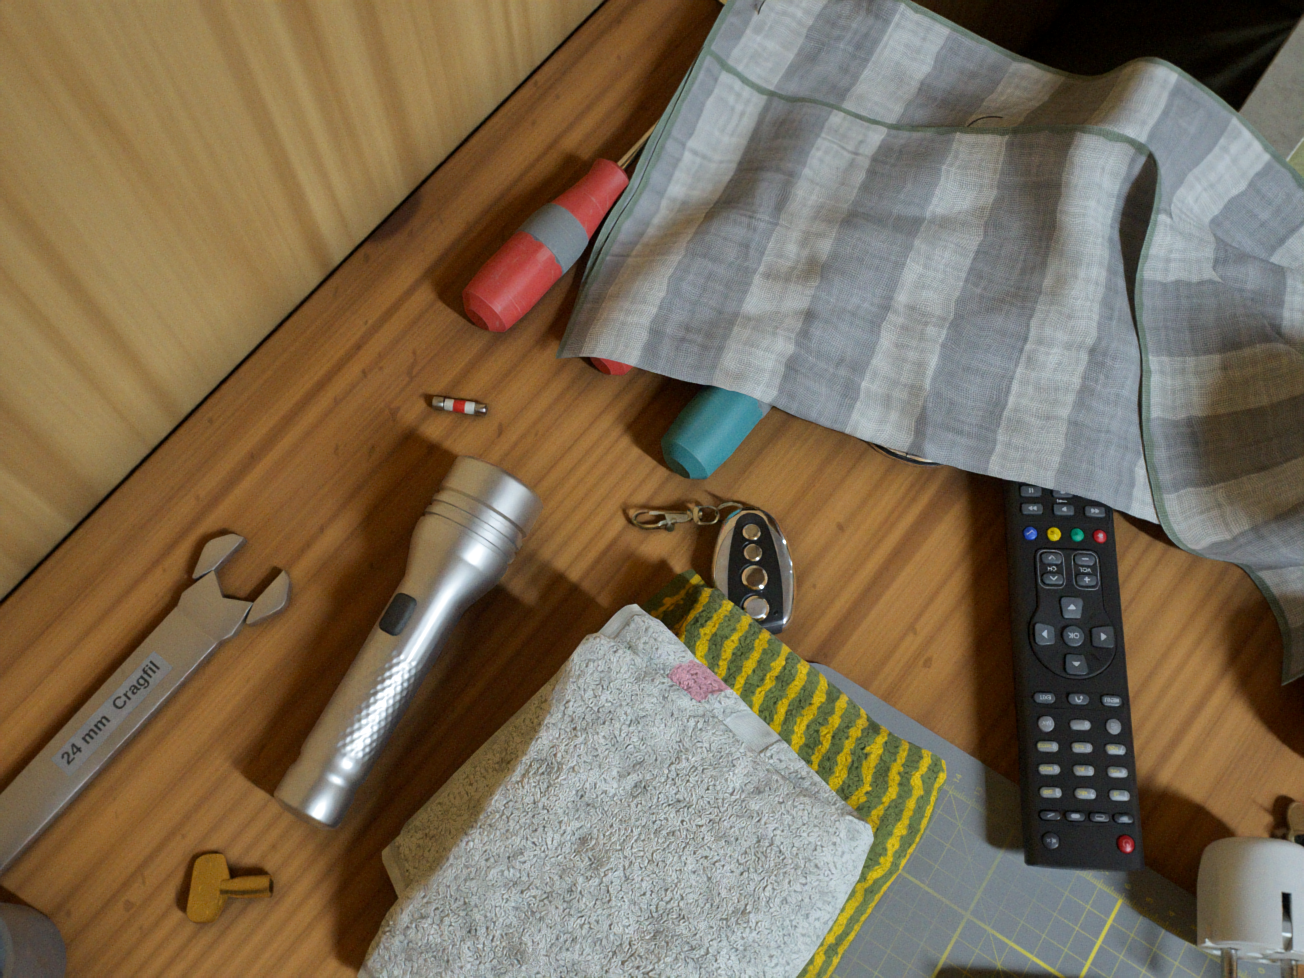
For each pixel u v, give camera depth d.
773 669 0.553
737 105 0.692
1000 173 0.648
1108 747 0.558
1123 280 0.624
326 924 0.555
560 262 0.642
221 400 0.637
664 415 0.636
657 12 0.717
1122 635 0.579
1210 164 0.643
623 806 0.512
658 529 0.613
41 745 0.580
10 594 0.609
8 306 0.494
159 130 0.502
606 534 0.615
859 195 0.660
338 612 0.601
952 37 0.690
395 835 0.567
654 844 0.506
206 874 0.557
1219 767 0.580
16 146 0.450
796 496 0.622
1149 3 1.785
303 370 0.643
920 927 0.553
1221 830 0.570
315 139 0.586
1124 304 0.622
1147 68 0.633
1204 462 0.609
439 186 0.679
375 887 0.560
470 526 0.570
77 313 0.528
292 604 0.602
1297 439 0.591
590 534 0.615
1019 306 0.623
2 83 0.430
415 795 0.573
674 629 0.572
